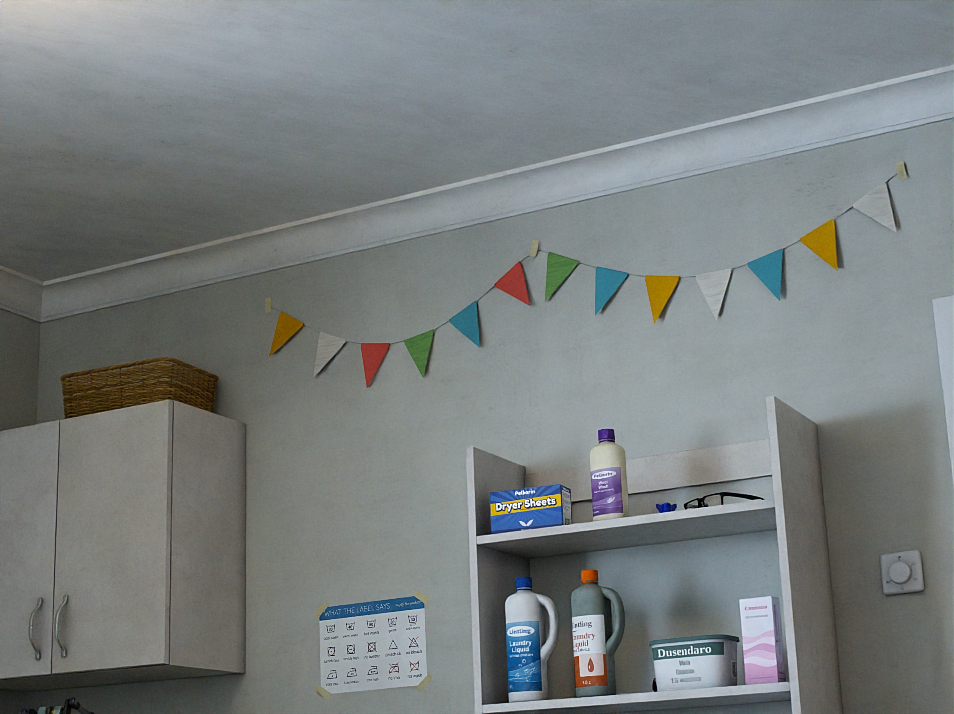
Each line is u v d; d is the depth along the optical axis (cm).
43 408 467.5
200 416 413.7
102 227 427.5
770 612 327.8
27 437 423.6
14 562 415.9
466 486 394.9
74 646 400.1
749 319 369.5
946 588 334.9
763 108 369.7
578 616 346.6
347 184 405.0
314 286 430.8
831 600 344.3
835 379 356.6
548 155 391.7
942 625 333.6
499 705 348.2
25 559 414.3
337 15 321.1
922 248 353.9
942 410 343.7
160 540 394.8
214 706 415.5
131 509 401.3
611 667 343.5
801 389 359.8
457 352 404.8
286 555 415.4
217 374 439.7
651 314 381.6
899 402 348.6
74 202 410.1
